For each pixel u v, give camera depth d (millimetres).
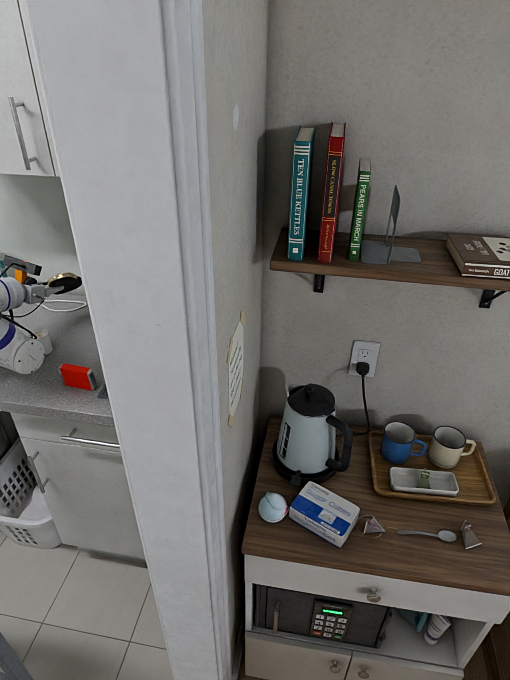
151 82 401
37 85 1077
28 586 1735
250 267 961
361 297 1145
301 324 1219
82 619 1641
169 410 626
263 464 1231
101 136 435
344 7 826
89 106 421
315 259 928
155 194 458
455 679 1236
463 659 1205
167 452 675
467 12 800
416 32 829
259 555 1033
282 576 1081
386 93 891
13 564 1806
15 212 1627
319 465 1159
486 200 969
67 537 1689
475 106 878
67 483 1494
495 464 1379
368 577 1025
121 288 528
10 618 1638
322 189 1015
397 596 1049
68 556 1840
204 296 566
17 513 1971
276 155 991
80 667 1515
